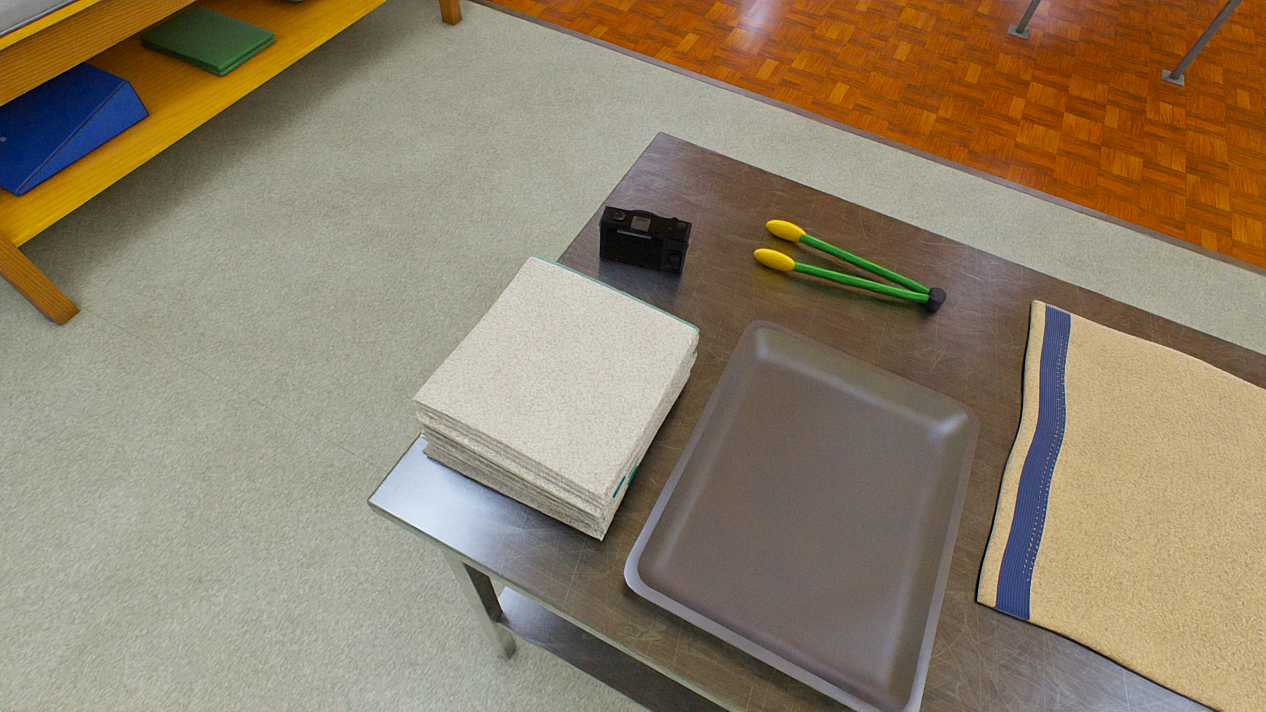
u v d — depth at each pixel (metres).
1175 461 0.746
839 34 2.872
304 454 1.605
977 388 0.794
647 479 0.699
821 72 2.695
